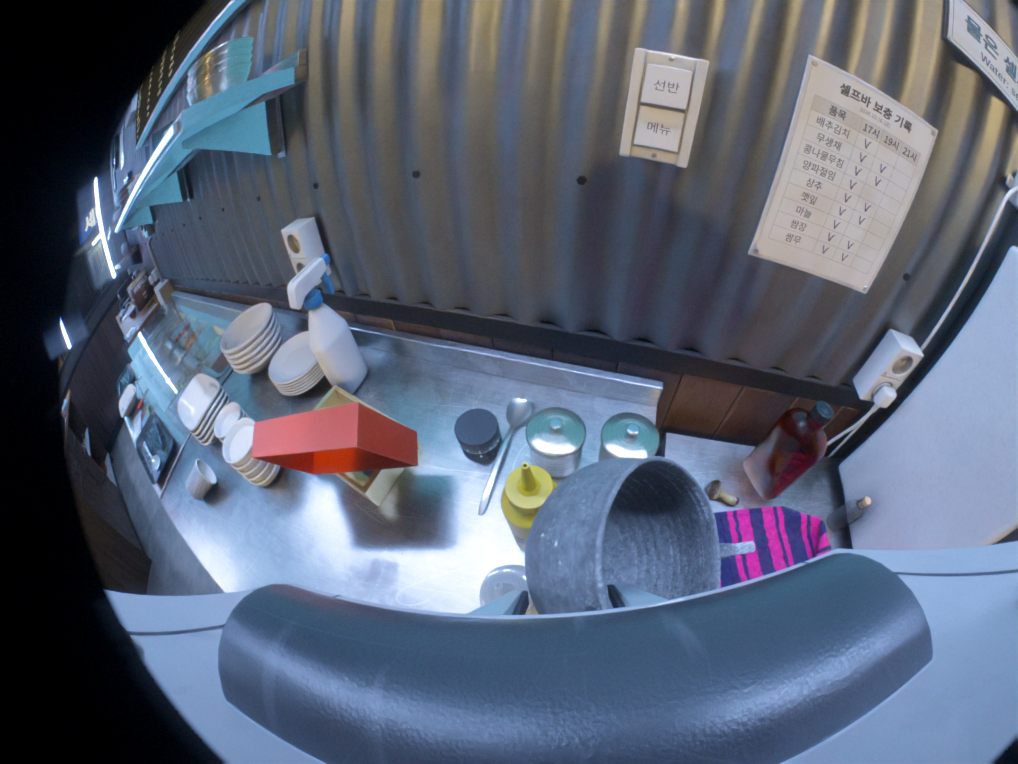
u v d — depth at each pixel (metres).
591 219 0.395
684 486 0.157
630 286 0.451
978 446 0.251
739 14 0.189
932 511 0.305
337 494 0.392
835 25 0.160
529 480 0.281
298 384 0.466
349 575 0.318
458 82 0.271
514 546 0.401
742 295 0.432
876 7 0.119
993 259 0.278
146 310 0.536
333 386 0.469
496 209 0.408
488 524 0.416
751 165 0.321
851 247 0.341
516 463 0.486
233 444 0.314
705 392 0.577
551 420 0.441
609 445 0.445
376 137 0.317
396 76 0.264
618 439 0.450
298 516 0.347
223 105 0.109
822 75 0.208
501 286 0.500
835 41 0.176
